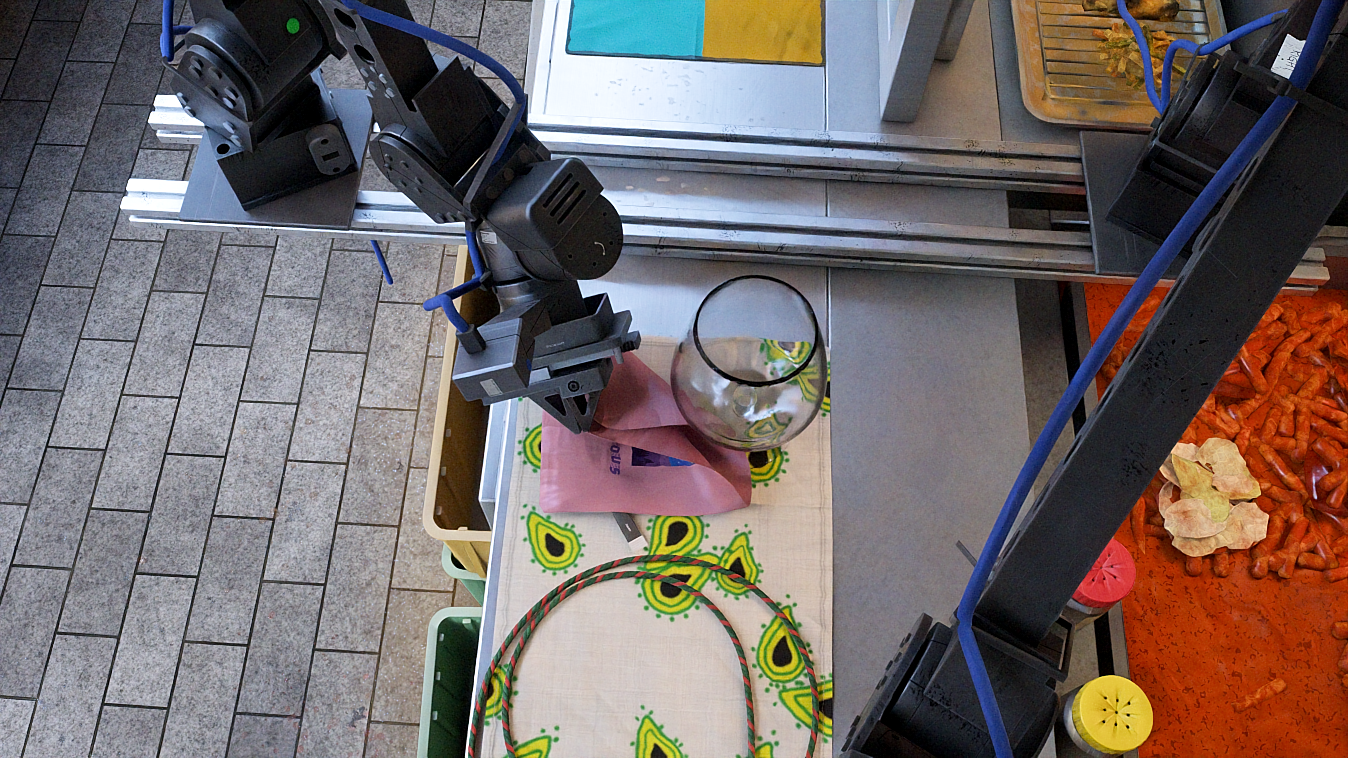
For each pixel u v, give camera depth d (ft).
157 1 7.399
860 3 3.471
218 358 6.276
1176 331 1.496
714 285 3.033
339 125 2.871
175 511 5.890
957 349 2.960
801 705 2.559
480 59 2.171
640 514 2.750
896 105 3.202
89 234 6.615
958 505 2.774
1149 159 2.787
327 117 2.841
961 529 2.748
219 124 2.754
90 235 6.613
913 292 3.032
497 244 2.510
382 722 5.447
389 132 2.349
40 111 7.001
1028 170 3.089
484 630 2.628
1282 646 3.046
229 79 2.481
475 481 5.116
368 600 5.703
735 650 2.613
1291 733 2.946
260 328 6.360
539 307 2.502
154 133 6.935
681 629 2.632
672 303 3.008
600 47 3.377
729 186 3.171
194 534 5.838
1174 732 2.946
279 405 6.158
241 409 6.145
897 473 2.809
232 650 5.584
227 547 5.811
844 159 3.097
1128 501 1.577
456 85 2.306
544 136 3.114
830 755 2.514
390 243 6.611
